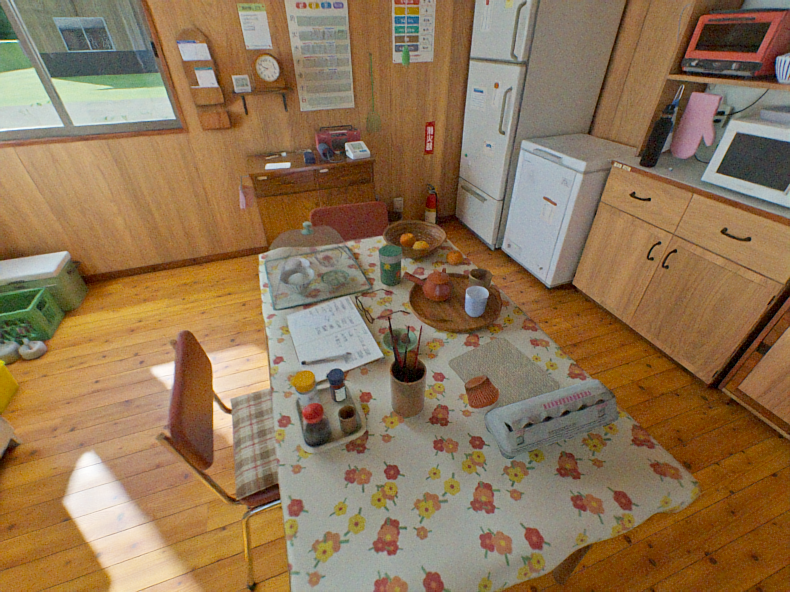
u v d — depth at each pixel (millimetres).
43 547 1245
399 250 1220
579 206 2052
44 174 2155
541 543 619
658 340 1878
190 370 872
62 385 1822
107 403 1729
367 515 665
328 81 2374
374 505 679
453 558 603
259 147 2460
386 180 2898
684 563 1181
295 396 863
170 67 2076
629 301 1992
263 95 2301
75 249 2432
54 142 2085
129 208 2404
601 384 777
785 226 1315
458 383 911
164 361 1946
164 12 1943
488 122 2498
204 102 2189
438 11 2365
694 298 1665
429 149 2872
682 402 1686
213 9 2000
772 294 1392
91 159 2190
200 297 2416
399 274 1251
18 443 1553
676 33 1911
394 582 577
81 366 1925
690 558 1192
